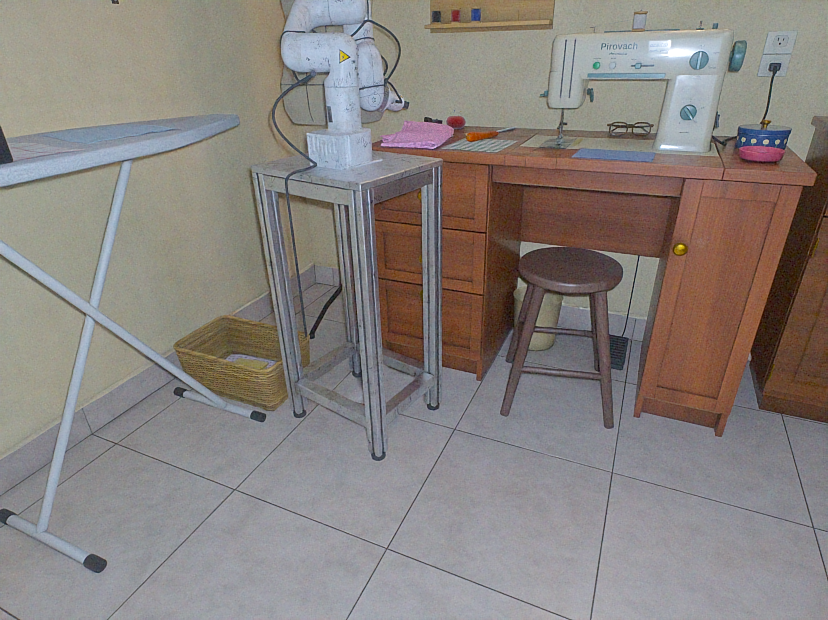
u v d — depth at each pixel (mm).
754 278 1252
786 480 1330
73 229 1398
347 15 1253
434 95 1893
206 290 1875
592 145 1455
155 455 1461
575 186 1366
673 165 1207
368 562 1143
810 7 1378
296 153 2213
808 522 1214
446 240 1564
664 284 1345
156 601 1072
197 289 1835
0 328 1275
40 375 1384
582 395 1668
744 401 1623
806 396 1466
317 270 2471
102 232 1475
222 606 1060
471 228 1505
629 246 1776
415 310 1722
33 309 1339
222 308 1965
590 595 1065
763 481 1328
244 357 1816
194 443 1503
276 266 1357
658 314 1385
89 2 1337
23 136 1149
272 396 1593
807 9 1382
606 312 1426
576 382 1732
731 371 1369
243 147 1923
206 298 1882
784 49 1431
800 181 1119
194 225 1774
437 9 1712
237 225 1963
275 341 1802
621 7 1549
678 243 1265
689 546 1162
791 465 1376
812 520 1219
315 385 1511
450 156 1421
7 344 1296
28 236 1298
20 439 1364
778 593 1060
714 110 1300
